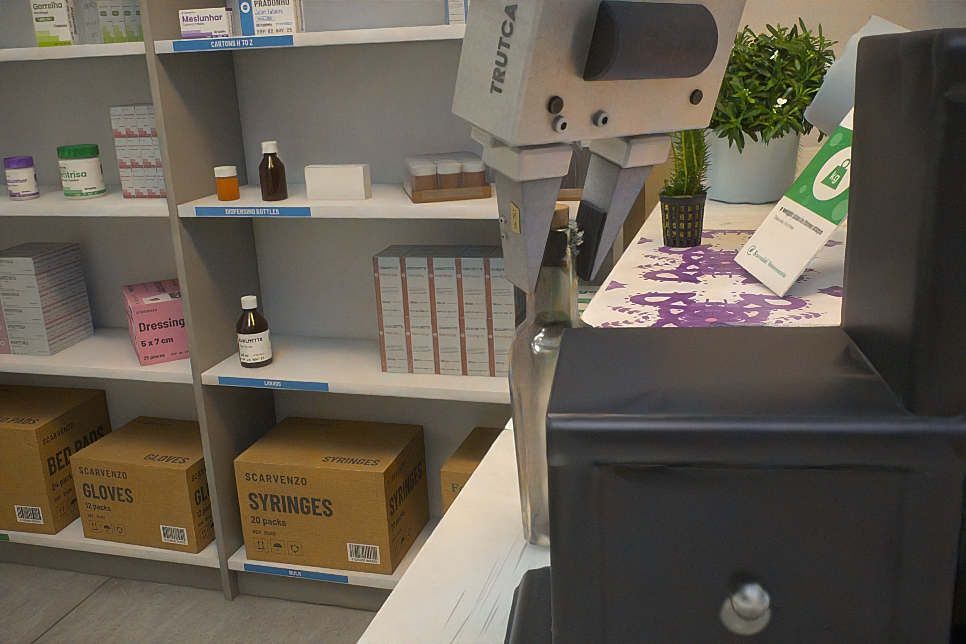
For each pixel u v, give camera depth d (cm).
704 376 28.5
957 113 22.6
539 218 36.6
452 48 184.4
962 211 23.2
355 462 192.2
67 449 220.1
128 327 225.3
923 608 26.0
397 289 180.5
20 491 215.6
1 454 213.9
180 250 183.4
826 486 25.7
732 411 25.7
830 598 26.6
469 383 178.1
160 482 203.1
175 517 204.6
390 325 183.0
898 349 26.0
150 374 194.3
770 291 80.2
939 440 24.6
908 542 25.7
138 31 180.8
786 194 85.1
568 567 27.2
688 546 26.7
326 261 205.4
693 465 25.8
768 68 115.9
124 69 205.9
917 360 24.5
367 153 195.6
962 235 23.3
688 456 25.6
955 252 23.5
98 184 195.5
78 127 213.4
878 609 26.5
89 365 199.5
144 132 187.6
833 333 32.2
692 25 34.1
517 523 44.4
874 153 28.4
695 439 25.5
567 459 26.2
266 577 204.5
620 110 35.2
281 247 207.5
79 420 223.8
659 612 27.4
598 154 39.1
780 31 120.7
